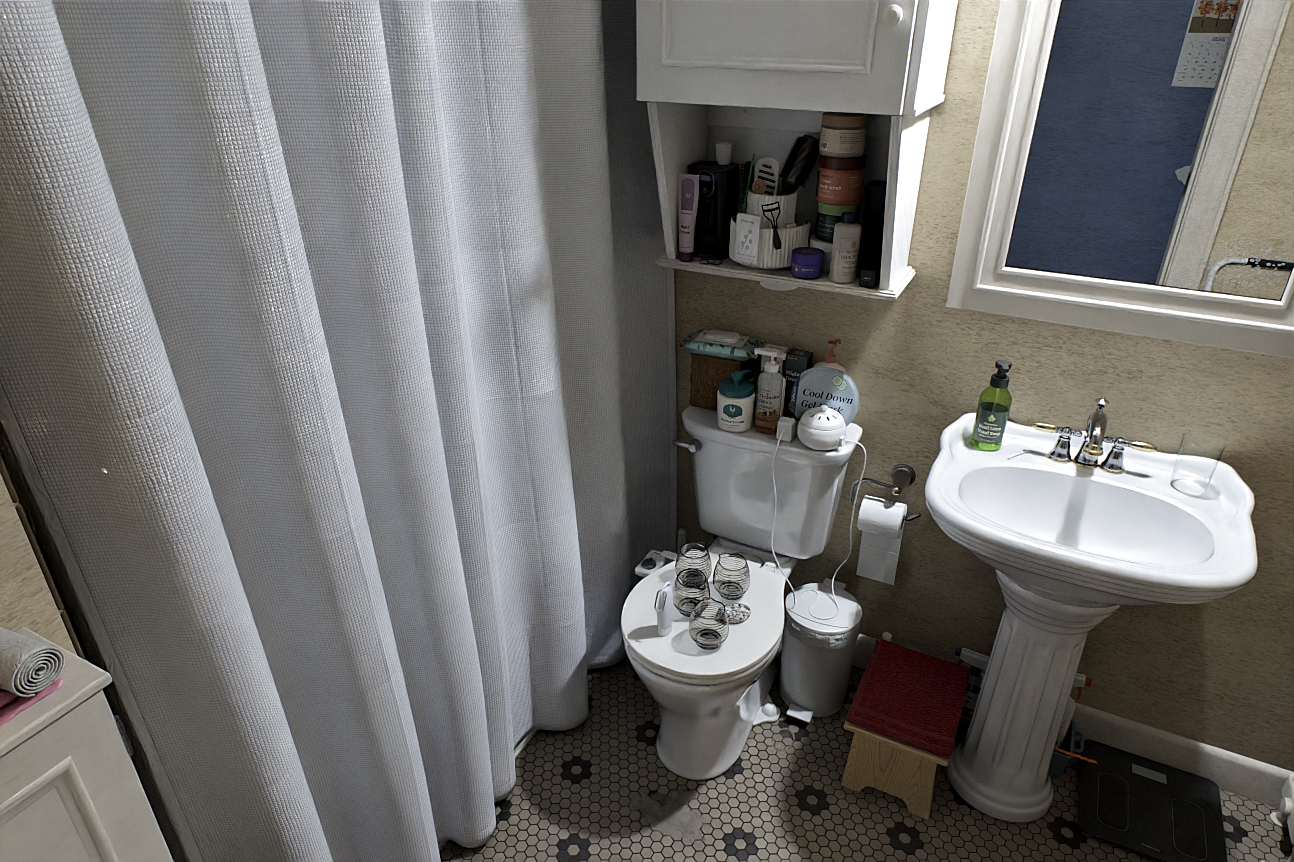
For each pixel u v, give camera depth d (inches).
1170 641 76.31
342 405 53.52
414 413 54.32
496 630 68.39
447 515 58.95
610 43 72.11
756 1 58.57
